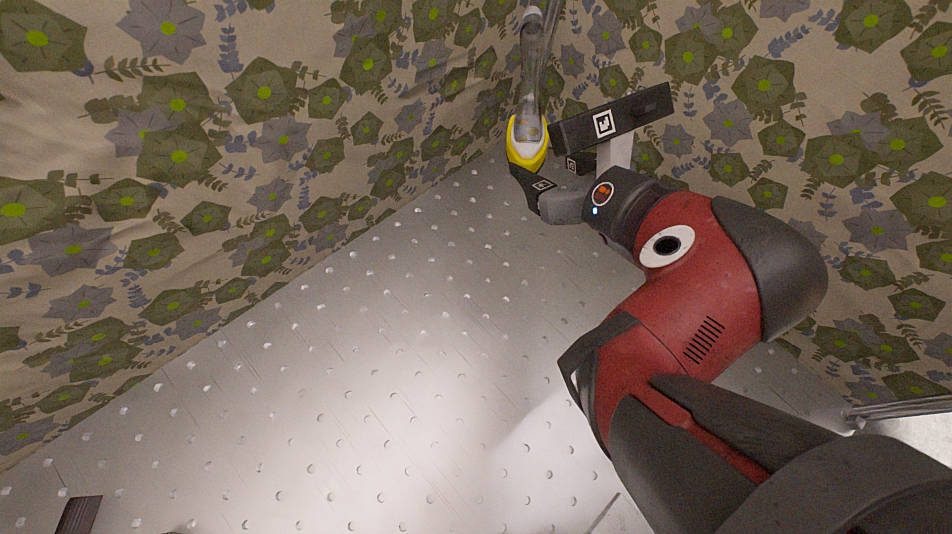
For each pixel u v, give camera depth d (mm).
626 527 608
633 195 342
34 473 573
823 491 116
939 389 608
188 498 579
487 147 896
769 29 498
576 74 750
